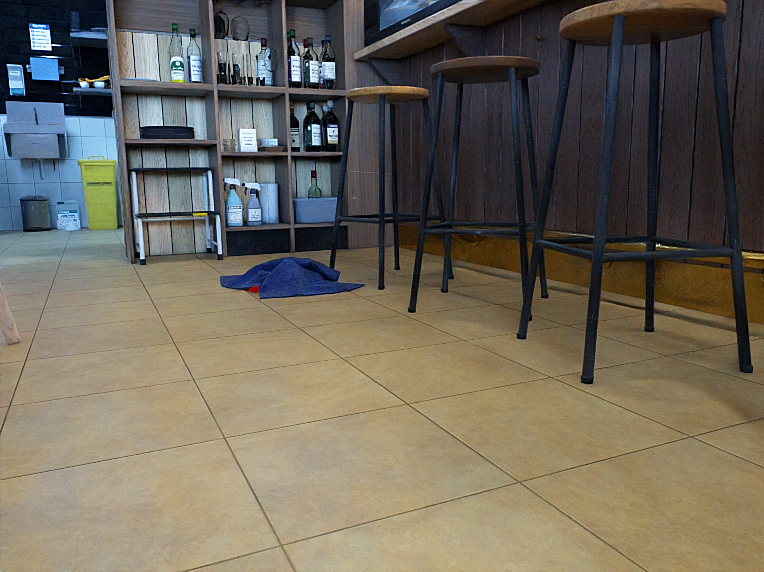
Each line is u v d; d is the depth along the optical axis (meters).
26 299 2.247
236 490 0.845
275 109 3.573
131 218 3.404
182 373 1.360
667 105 1.921
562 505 0.795
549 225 2.462
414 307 1.930
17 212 5.505
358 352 1.501
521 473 0.881
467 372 1.336
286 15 3.595
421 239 1.906
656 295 2.031
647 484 0.845
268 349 1.540
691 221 1.878
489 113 2.762
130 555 0.703
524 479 0.864
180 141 3.185
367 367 1.382
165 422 1.087
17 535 0.747
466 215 3.001
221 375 1.342
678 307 1.948
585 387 1.232
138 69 3.314
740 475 0.867
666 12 1.192
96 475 0.895
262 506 0.803
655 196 1.551
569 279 2.399
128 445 0.995
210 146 3.435
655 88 1.478
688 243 1.433
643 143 2.015
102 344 1.612
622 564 0.673
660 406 1.126
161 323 1.838
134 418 1.107
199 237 3.571
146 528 0.757
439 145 3.175
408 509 0.790
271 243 3.492
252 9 3.512
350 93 2.385
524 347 1.523
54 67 5.323
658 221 1.987
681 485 0.841
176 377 1.333
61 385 1.293
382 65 3.450
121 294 2.317
